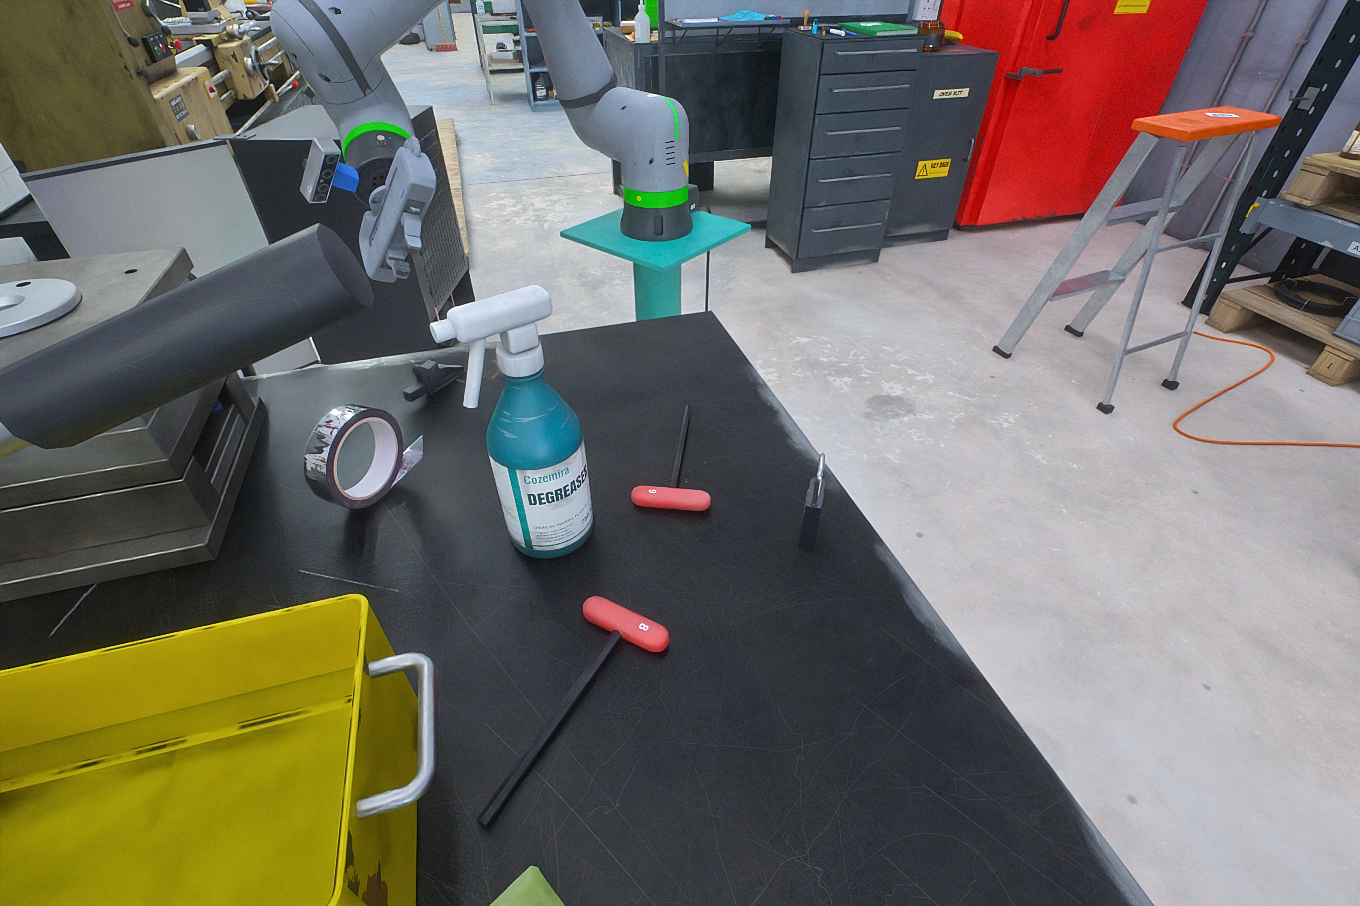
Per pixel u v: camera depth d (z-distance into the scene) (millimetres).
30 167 2247
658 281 1373
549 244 3466
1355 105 2711
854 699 472
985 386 2378
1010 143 3258
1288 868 1149
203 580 560
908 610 534
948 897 375
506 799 414
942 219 3401
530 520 542
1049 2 2870
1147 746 1323
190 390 197
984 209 3462
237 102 4473
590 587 554
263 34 4219
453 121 5356
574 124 1307
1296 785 1261
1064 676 1449
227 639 383
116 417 190
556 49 1183
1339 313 2496
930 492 1927
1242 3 3030
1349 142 2261
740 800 417
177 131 2421
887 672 490
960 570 1691
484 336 445
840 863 389
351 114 877
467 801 417
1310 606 1598
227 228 2047
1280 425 2189
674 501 618
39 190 1687
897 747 444
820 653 503
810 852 394
